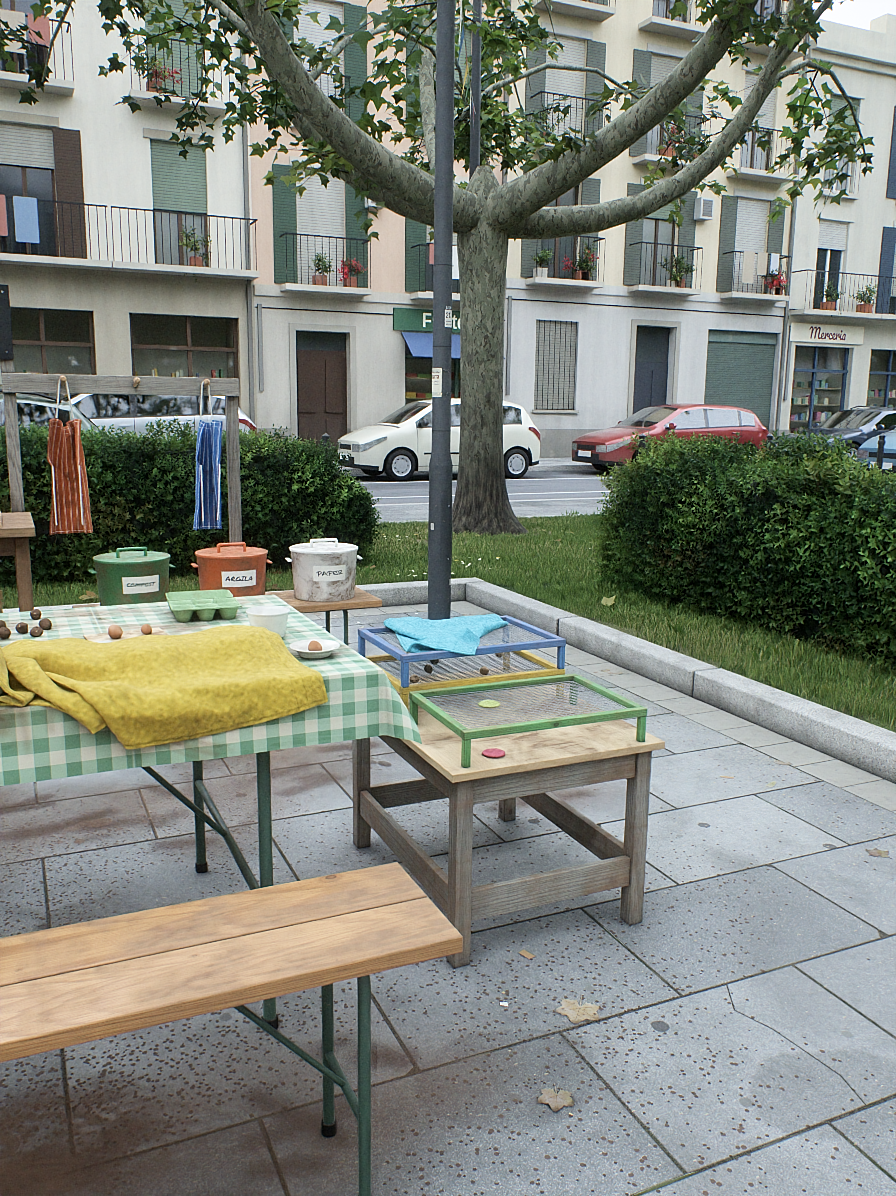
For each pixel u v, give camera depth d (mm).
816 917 2372
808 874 2591
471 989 2061
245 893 1540
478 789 2085
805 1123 1686
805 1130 1672
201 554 3688
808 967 2158
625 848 2313
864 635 4289
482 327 8195
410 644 2405
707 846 2751
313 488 6374
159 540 6147
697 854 2701
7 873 2541
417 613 5788
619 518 5931
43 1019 1219
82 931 1423
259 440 6329
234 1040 1886
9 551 3280
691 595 5257
